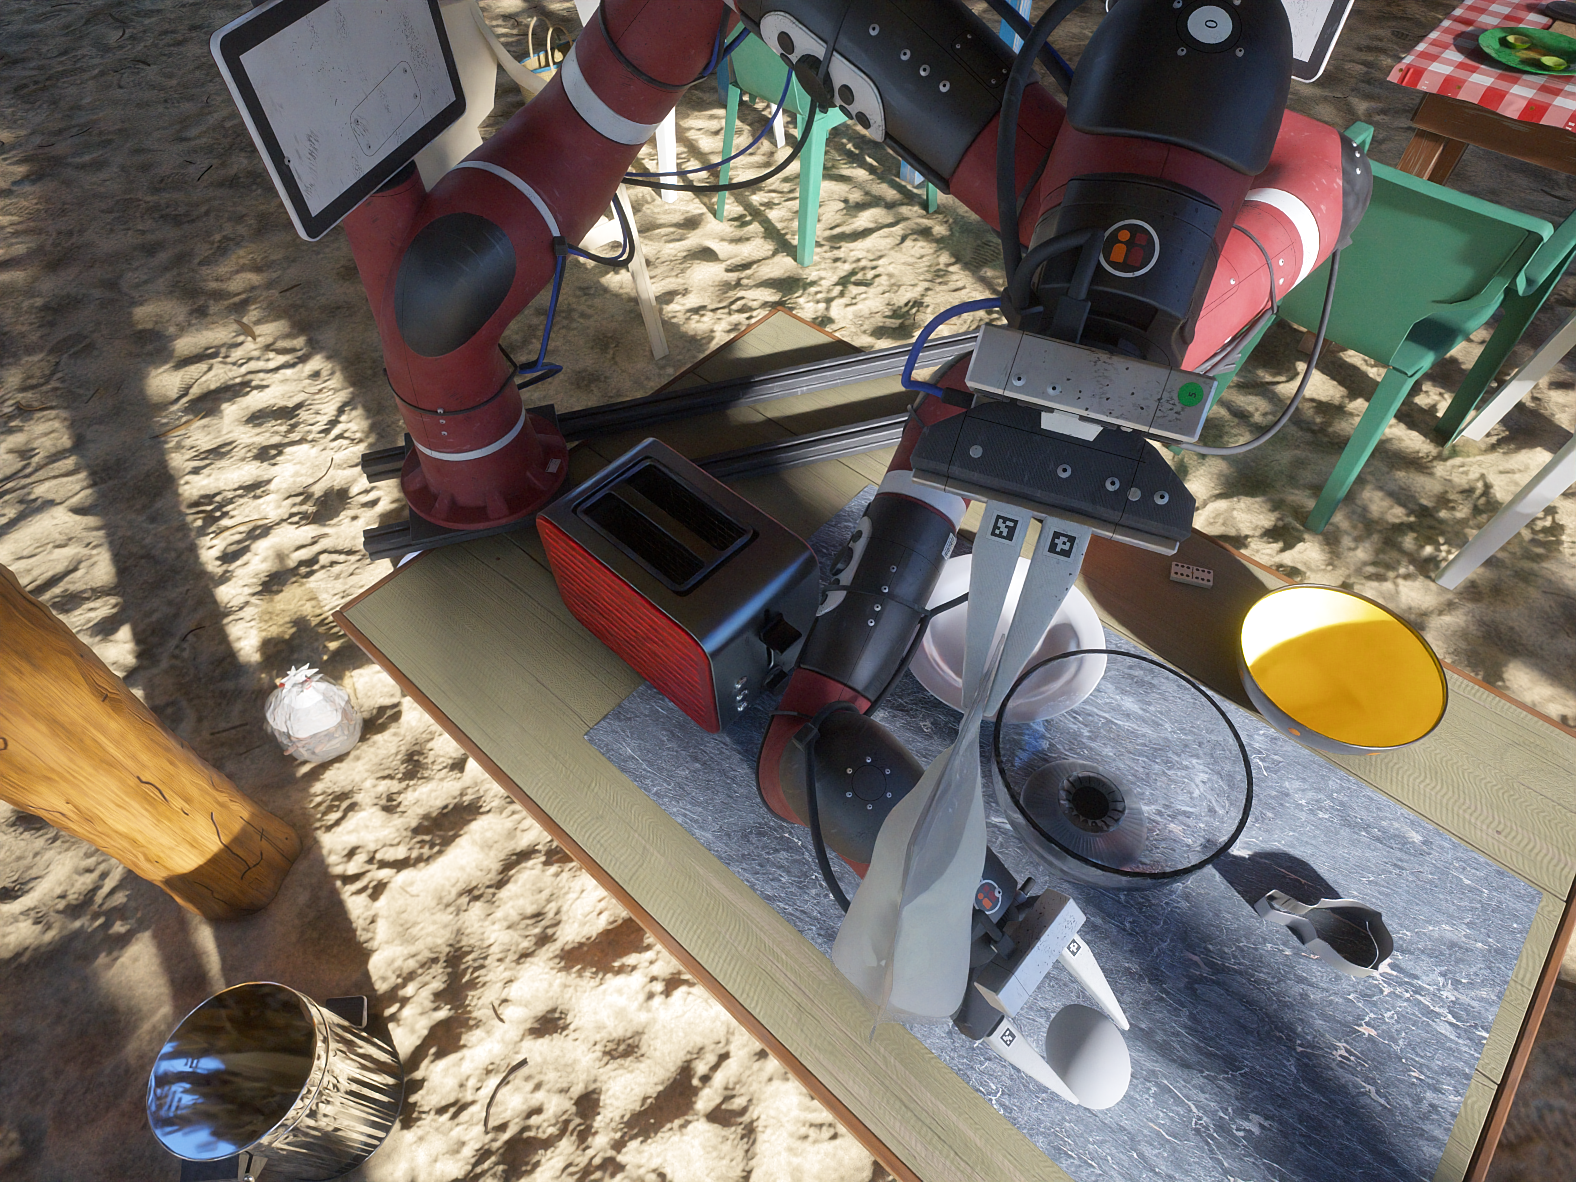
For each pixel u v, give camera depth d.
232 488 2.231
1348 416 2.352
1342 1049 0.779
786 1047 0.785
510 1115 1.410
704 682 0.859
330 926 1.582
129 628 1.980
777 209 2.975
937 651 1.015
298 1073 1.155
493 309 0.885
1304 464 2.255
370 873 1.639
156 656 1.940
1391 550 2.085
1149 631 1.044
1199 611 1.060
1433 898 0.856
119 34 3.859
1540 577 2.032
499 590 1.089
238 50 0.659
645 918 0.852
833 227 2.913
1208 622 1.051
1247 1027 0.790
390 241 0.861
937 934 0.419
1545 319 2.593
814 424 1.259
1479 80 1.863
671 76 0.843
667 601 0.837
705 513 0.951
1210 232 0.356
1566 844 0.887
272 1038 1.180
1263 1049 0.780
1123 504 0.390
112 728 1.215
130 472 2.270
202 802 1.395
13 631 1.069
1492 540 1.904
